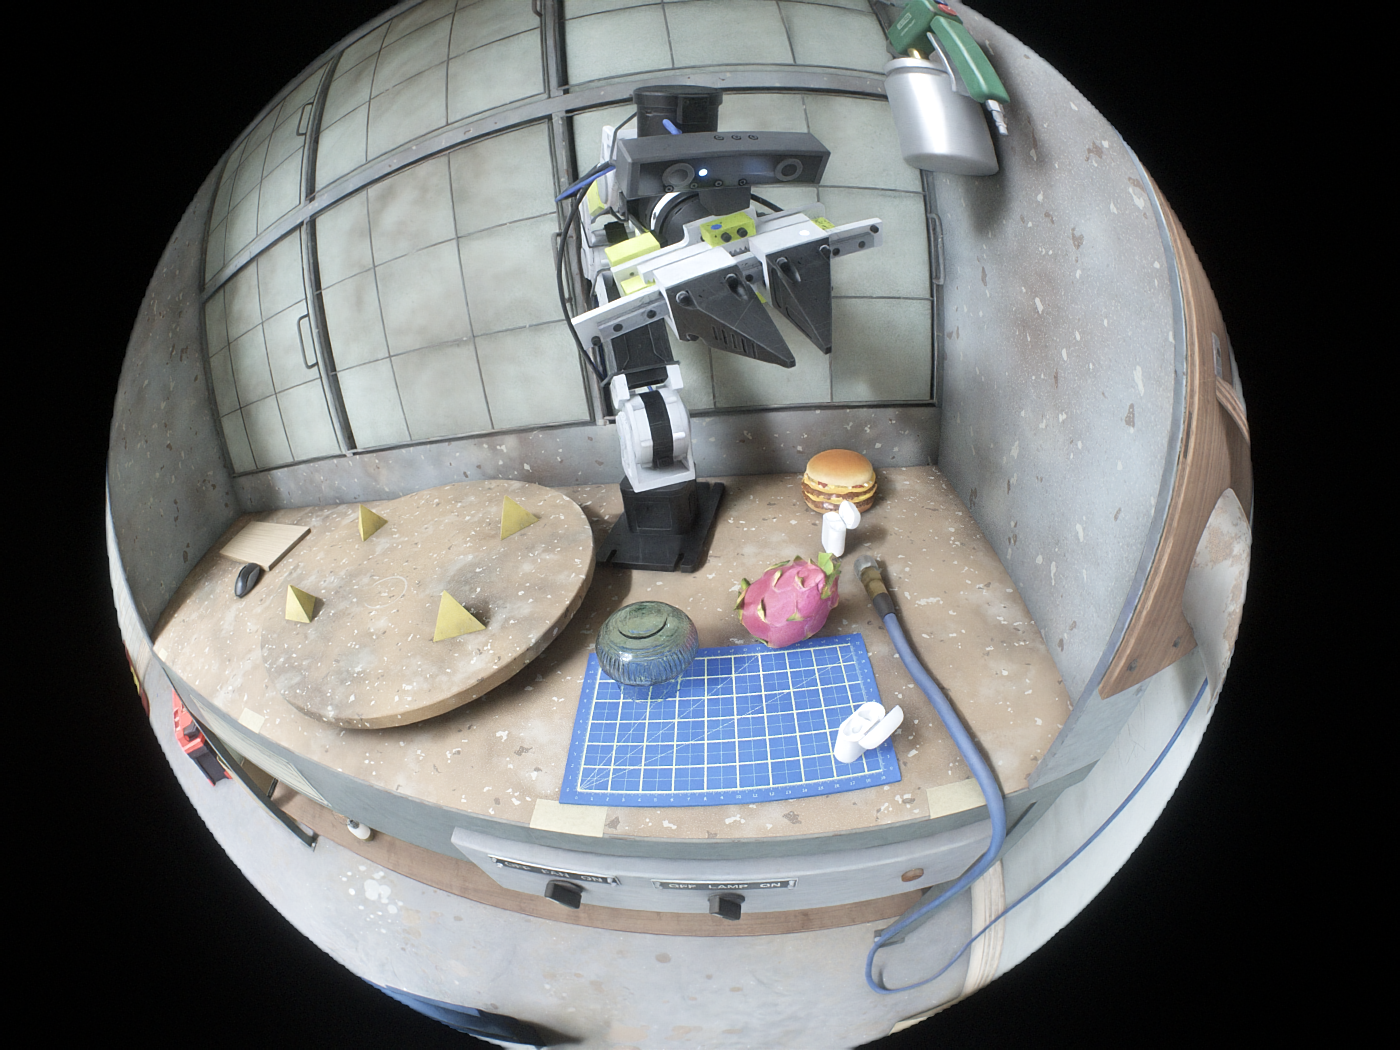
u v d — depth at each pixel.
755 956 0.732
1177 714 0.280
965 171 0.409
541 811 0.364
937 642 0.476
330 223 0.670
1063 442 0.400
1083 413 0.355
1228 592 0.111
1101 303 0.285
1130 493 0.287
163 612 0.605
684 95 0.260
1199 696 0.199
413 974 0.563
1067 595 0.397
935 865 0.339
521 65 0.539
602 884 0.375
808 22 0.468
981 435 0.611
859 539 0.652
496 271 0.721
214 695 0.438
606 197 0.403
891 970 0.596
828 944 0.725
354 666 0.458
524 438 0.842
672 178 0.248
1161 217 0.095
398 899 0.818
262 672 0.500
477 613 0.528
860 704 0.426
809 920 0.672
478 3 0.434
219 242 0.646
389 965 0.557
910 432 0.779
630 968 0.723
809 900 0.377
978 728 0.373
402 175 0.635
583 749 0.420
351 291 0.738
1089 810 0.435
